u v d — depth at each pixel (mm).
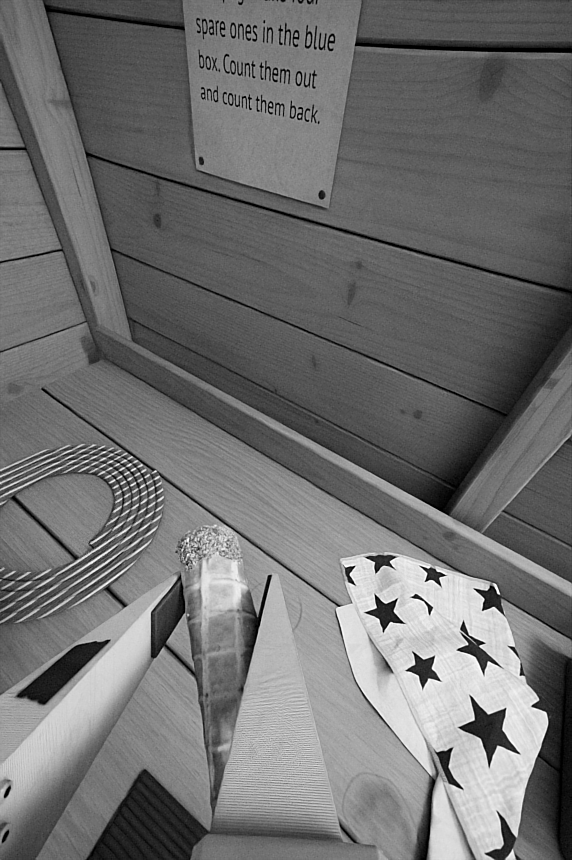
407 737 342
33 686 82
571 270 321
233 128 426
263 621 111
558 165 293
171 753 322
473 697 346
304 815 55
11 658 363
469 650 373
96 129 552
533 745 324
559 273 326
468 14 283
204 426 622
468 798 308
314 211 423
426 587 447
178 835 288
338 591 437
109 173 585
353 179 381
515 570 411
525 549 506
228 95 410
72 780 83
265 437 557
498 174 315
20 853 69
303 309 506
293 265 478
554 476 427
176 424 620
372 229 396
